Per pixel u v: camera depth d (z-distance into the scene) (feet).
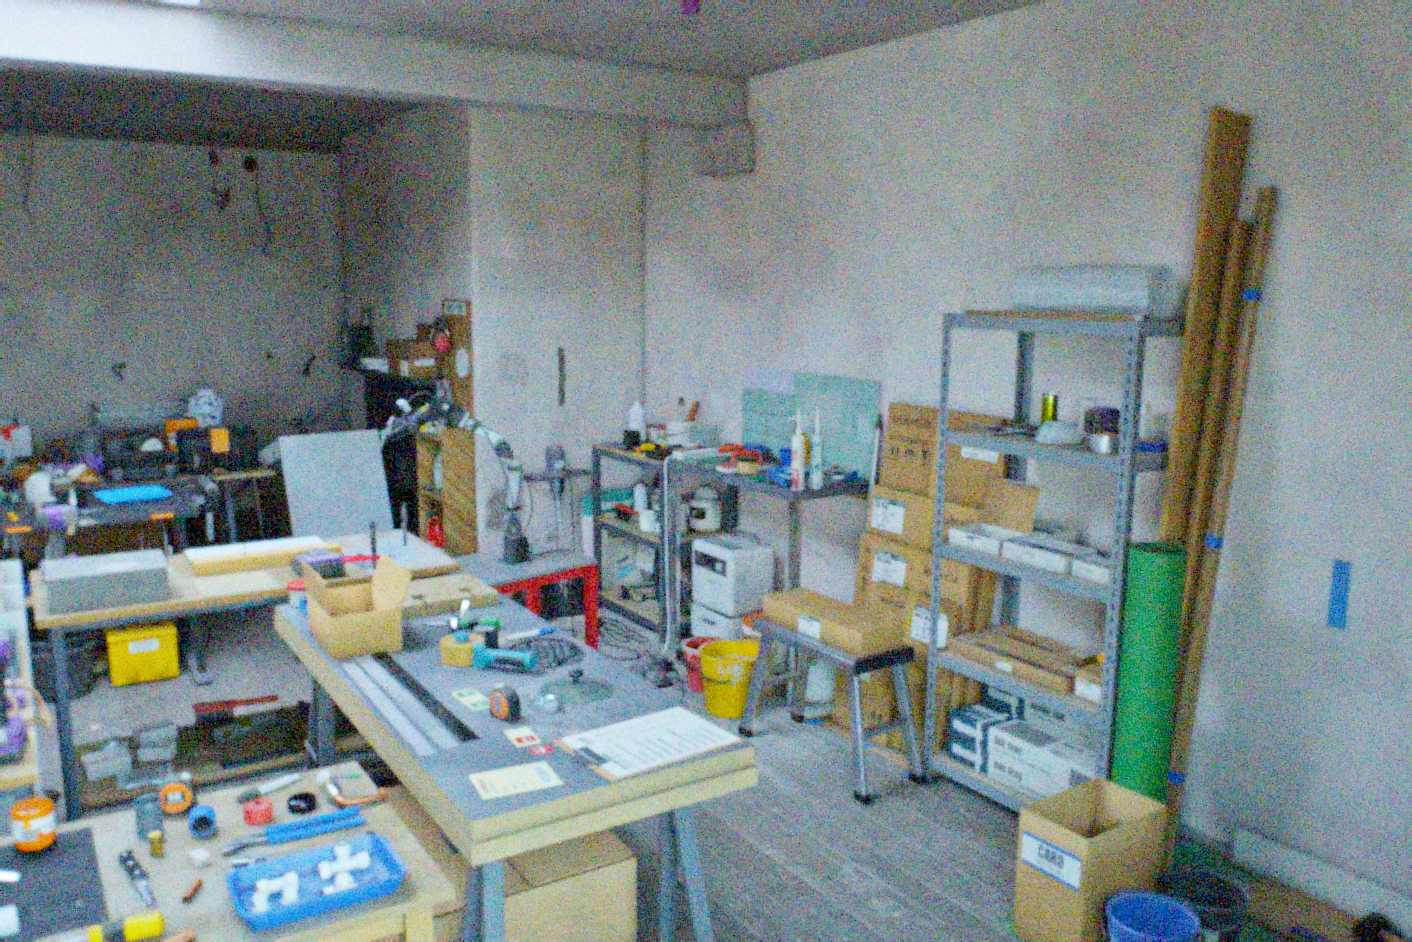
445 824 6.461
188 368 25.474
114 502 14.900
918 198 13.731
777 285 16.321
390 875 5.969
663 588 17.146
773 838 11.213
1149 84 10.891
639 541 17.632
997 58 12.485
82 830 6.416
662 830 7.602
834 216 15.108
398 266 20.999
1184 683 10.345
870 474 14.660
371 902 5.737
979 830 11.400
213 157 22.363
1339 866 9.888
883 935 9.525
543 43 14.258
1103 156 11.416
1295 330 9.863
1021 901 9.436
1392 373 9.187
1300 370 9.855
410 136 19.856
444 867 8.276
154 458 17.129
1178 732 10.393
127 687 15.140
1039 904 9.270
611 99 15.360
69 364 24.112
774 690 15.355
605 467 19.686
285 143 24.591
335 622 8.653
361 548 12.031
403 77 13.752
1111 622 10.227
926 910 9.914
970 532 12.207
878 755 13.222
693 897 7.436
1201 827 11.069
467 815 6.188
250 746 11.244
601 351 19.317
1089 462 10.306
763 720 14.283
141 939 5.360
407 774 7.031
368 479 20.379
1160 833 9.397
